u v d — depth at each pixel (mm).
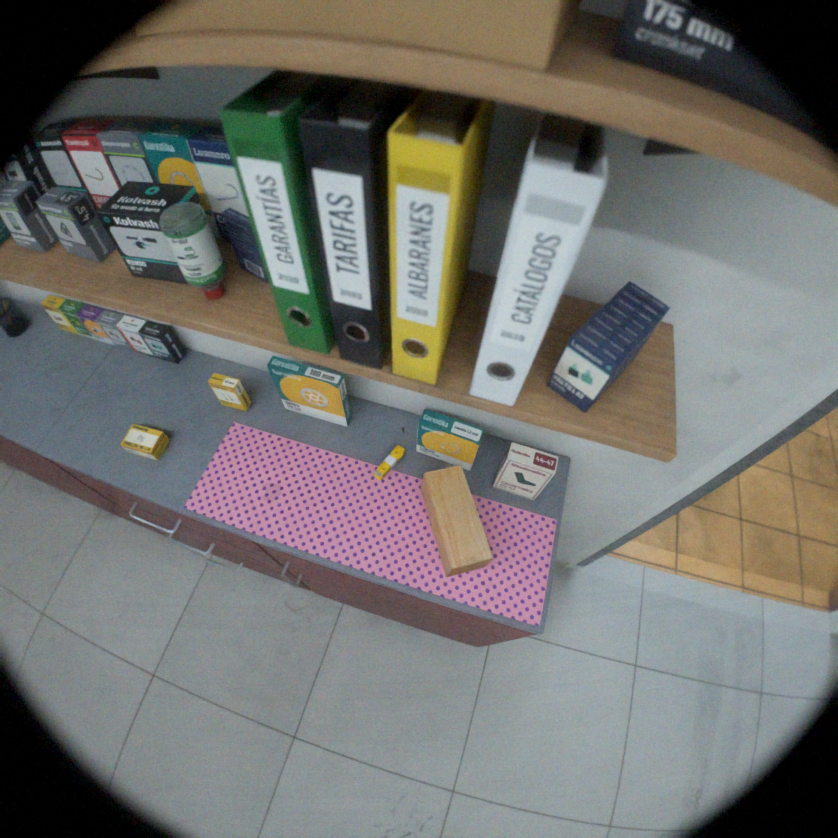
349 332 573
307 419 1067
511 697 1533
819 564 1832
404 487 986
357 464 1009
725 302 580
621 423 541
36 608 1553
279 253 439
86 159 604
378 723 1468
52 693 1392
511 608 864
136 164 593
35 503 1783
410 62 253
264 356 1081
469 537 846
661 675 1585
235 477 976
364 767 1390
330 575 1014
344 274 438
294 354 584
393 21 243
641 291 524
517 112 464
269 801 1308
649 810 1327
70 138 571
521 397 553
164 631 1571
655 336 623
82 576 1644
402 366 542
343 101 357
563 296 654
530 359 463
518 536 942
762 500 1997
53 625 1530
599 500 1201
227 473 979
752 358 642
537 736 1466
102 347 1150
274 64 273
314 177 352
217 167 567
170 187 560
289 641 1592
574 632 1663
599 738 1466
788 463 2114
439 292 421
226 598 1655
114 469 967
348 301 471
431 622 1240
